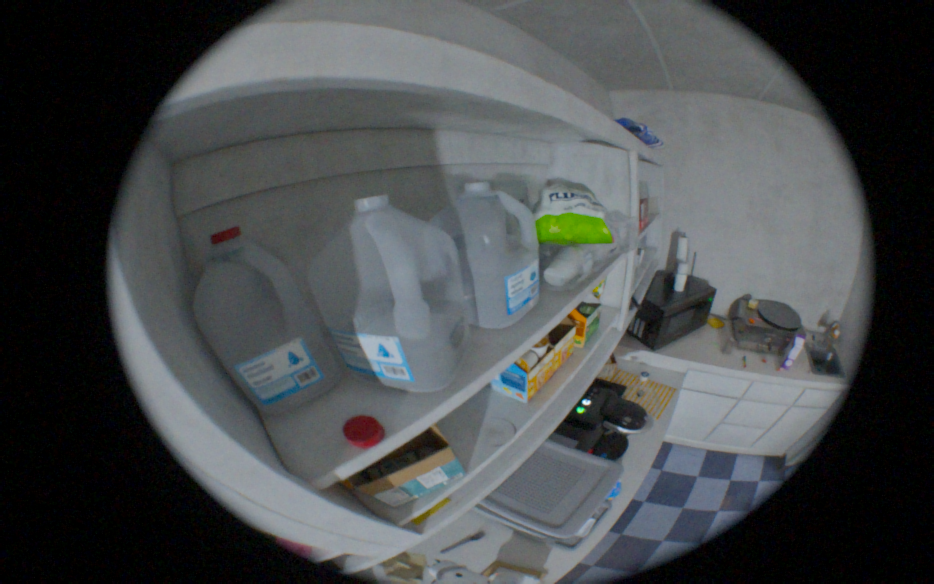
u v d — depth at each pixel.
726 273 1.354
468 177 0.620
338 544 0.124
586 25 0.545
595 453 0.794
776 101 0.598
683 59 0.634
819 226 0.753
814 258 0.839
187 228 0.207
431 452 0.369
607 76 1.083
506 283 0.399
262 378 0.213
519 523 0.336
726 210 1.226
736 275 1.307
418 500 0.300
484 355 0.366
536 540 0.446
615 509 0.525
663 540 0.492
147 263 0.085
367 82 0.129
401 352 0.264
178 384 0.063
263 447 0.151
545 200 0.560
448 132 0.518
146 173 0.073
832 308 0.748
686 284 1.367
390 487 0.253
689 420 1.193
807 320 0.938
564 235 0.532
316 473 0.158
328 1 0.184
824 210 0.686
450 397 0.288
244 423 0.154
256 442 0.145
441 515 0.320
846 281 0.623
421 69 0.148
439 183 0.560
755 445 0.834
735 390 0.959
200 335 0.176
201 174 0.195
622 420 0.678
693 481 0.896
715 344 1.177
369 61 0.117
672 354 1.199
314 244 0.388
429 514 0.319
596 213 0.522
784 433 0.666
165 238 0.136
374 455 0.207
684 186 1.354
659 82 1.016
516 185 0.768
